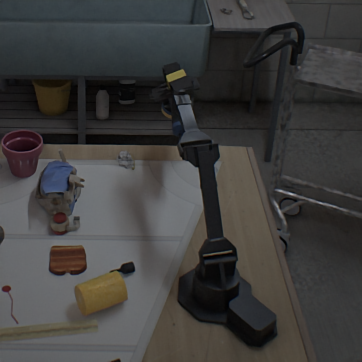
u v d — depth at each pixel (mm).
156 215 2250
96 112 3857
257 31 3431
